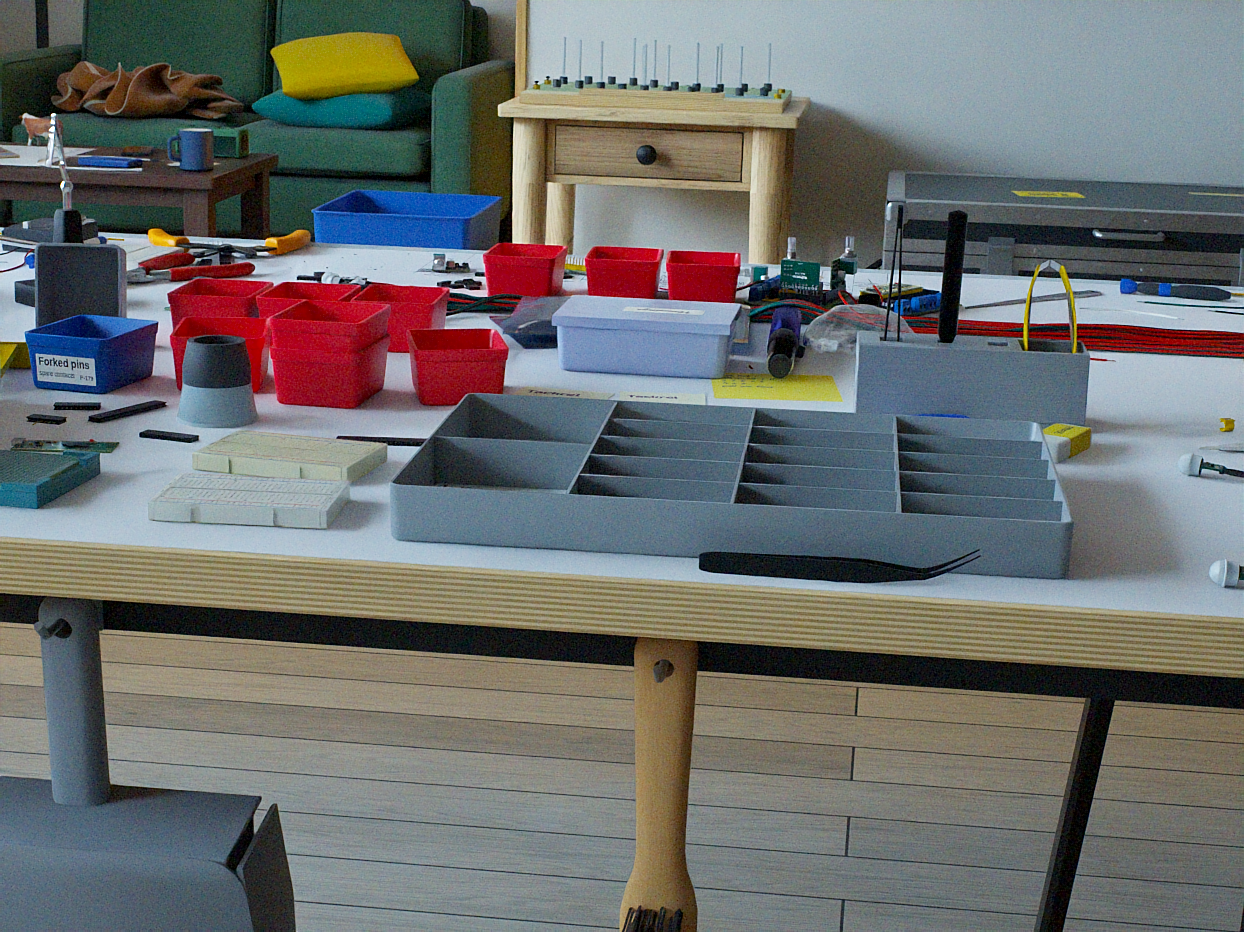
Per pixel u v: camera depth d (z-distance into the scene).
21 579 0.964
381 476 1.088
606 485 1.000
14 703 2.882
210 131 5.158
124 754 2.719
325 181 6.109
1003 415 1.226
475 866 2.428
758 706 2.951
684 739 0.991
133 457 1.111
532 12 4.049
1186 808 2.648
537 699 2.953
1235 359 1.455
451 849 2.470
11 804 1.045
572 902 2.346
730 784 2.680
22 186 5.173
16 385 1.269
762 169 3.626
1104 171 3.981
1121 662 0.908
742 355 1.420
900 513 0.947
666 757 0.994
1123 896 2.400
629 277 1.588
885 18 3.969
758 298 1.608
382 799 2.604
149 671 3.017
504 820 2.554
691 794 2.646
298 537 0.977
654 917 1.014
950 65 3.973
